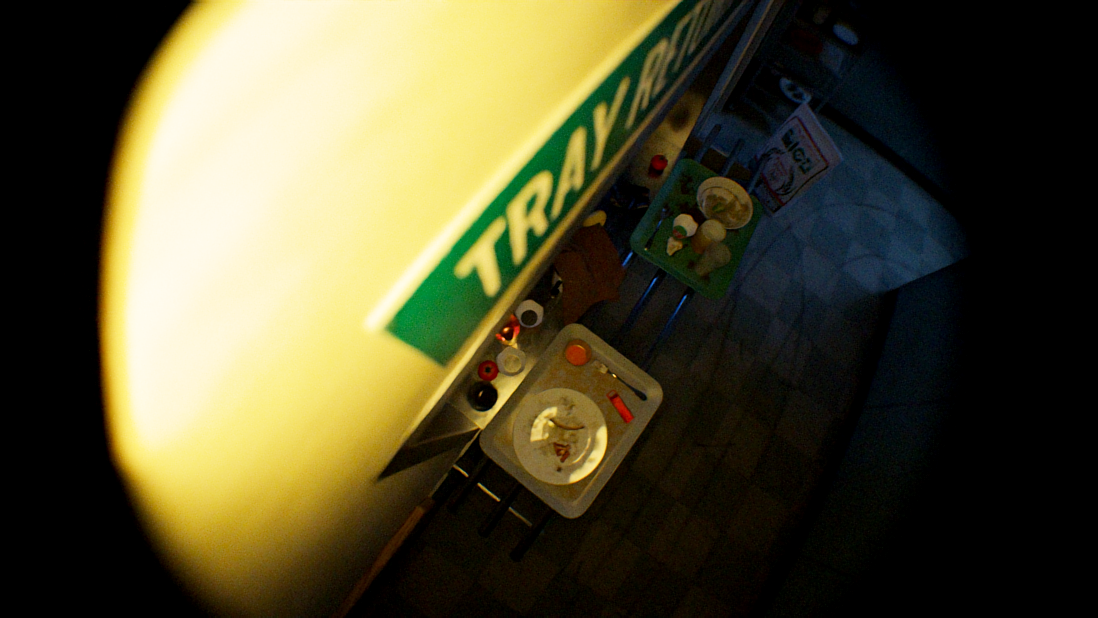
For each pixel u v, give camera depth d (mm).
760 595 1593
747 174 1314
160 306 81
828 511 1570
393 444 361
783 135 1905
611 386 1032
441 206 178
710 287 1119
